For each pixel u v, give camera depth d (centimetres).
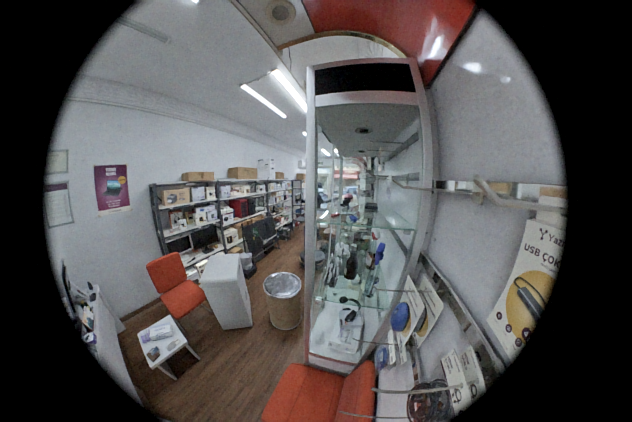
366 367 33.5
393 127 44.5
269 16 23.8
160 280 92.0
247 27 51.4
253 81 122.4
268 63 97.1
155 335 43.6
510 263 5.8
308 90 36.2
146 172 108.7
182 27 31.0
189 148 166.5
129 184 88.5
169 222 145.1
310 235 43.2
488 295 7.9
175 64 61.9
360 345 56.9
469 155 16.4
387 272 56.2
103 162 53.8
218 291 99.0
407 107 28.4
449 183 22.6
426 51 16.9
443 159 26.5
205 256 169.6
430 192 28.3
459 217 20.2
